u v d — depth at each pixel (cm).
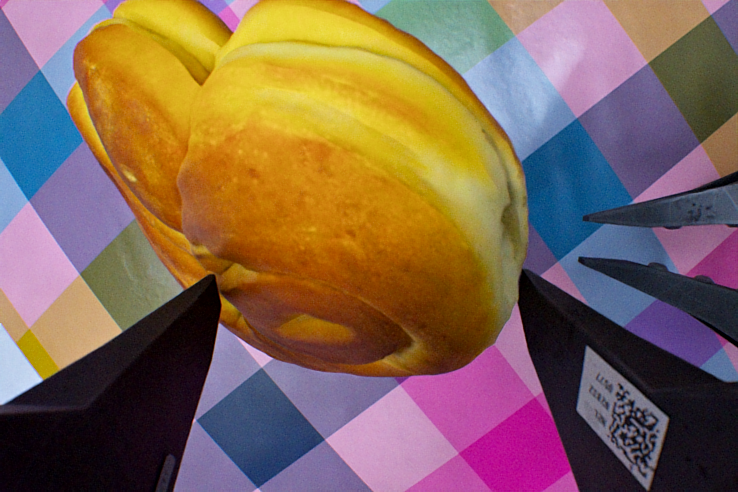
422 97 7.9
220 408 23.6
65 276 22.5
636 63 22.0
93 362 8.0
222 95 8.8
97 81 9.9
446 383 23.8
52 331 22.8
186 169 9.1
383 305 9.0
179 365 9.9
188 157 9.0
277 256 9.0
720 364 24.2
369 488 24.4
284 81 8.2
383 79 7.8
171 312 9.9
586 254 23.1
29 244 22.2
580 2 21.5
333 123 8.0
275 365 23.4
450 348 9.9
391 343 10.3
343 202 8.0
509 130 22.3
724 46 21.9
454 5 21.4
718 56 22.0
